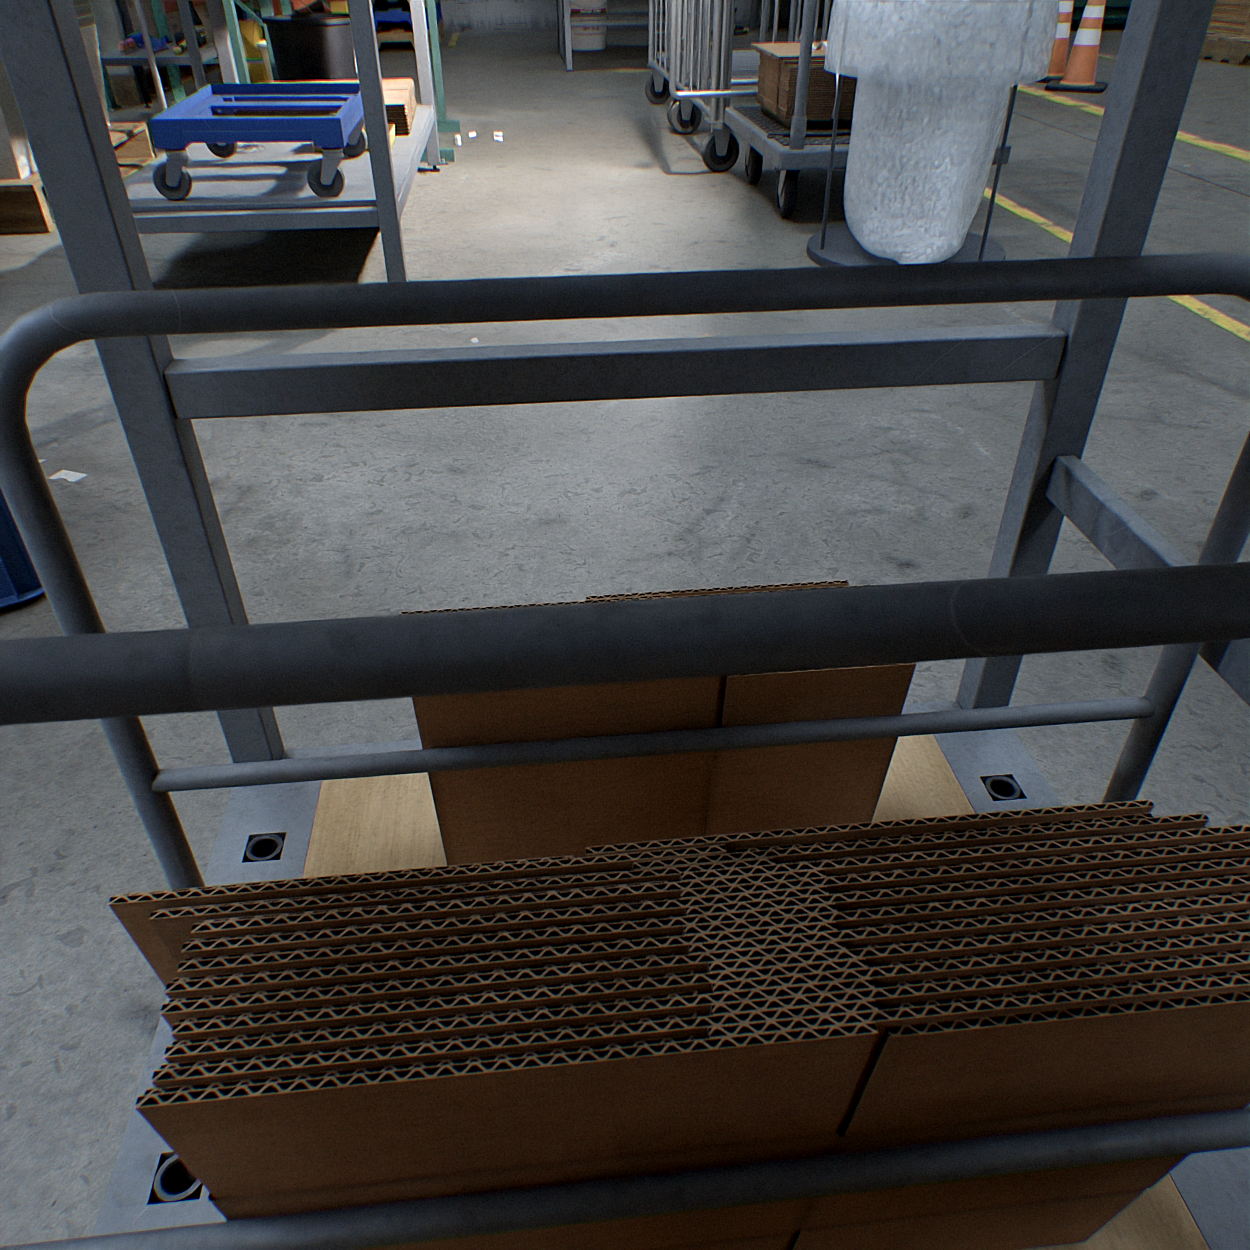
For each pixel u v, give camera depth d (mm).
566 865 321
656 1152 319
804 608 186
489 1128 289
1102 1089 320
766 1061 276
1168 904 304
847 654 187
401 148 2496
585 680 185
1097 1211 427
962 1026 275
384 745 756
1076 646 193
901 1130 328
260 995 280
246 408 572
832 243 2400
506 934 297
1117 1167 384
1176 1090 328
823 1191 324
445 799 530
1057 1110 331
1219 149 3494
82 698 175
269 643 178
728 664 186
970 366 604
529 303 359
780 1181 323
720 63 3052
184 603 640
